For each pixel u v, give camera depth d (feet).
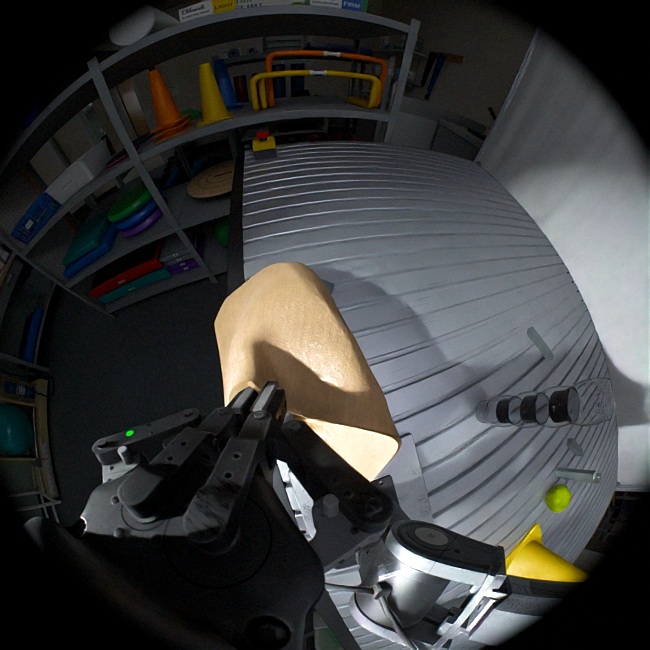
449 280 1.060
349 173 1.464
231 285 0.973
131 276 2.869
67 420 2.141
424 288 1.026
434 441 0.723
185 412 0.258
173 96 3.734
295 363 0.501
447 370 0.852
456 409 0.779
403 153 1.811
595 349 0.967
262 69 4.178
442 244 1.179
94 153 0.932
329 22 0.588
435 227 1.245
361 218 1.206
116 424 2.503
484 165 2.076
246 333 0.493
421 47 2.197
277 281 0.651
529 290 1.119
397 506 0.476
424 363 0.861
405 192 1.400
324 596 0.383
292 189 1.309
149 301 3.639
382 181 1.461
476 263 1.200
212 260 3.648
